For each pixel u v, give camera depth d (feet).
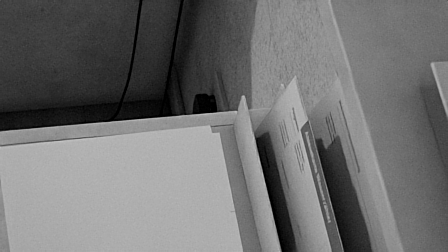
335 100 3.545
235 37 5.334
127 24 6.178
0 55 6.191
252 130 3.532
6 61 6.250
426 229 1.859
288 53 4.527
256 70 5.022
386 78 2.007
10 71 6.340
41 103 6.682
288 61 4.536
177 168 3.625
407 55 2.041
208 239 3.511
